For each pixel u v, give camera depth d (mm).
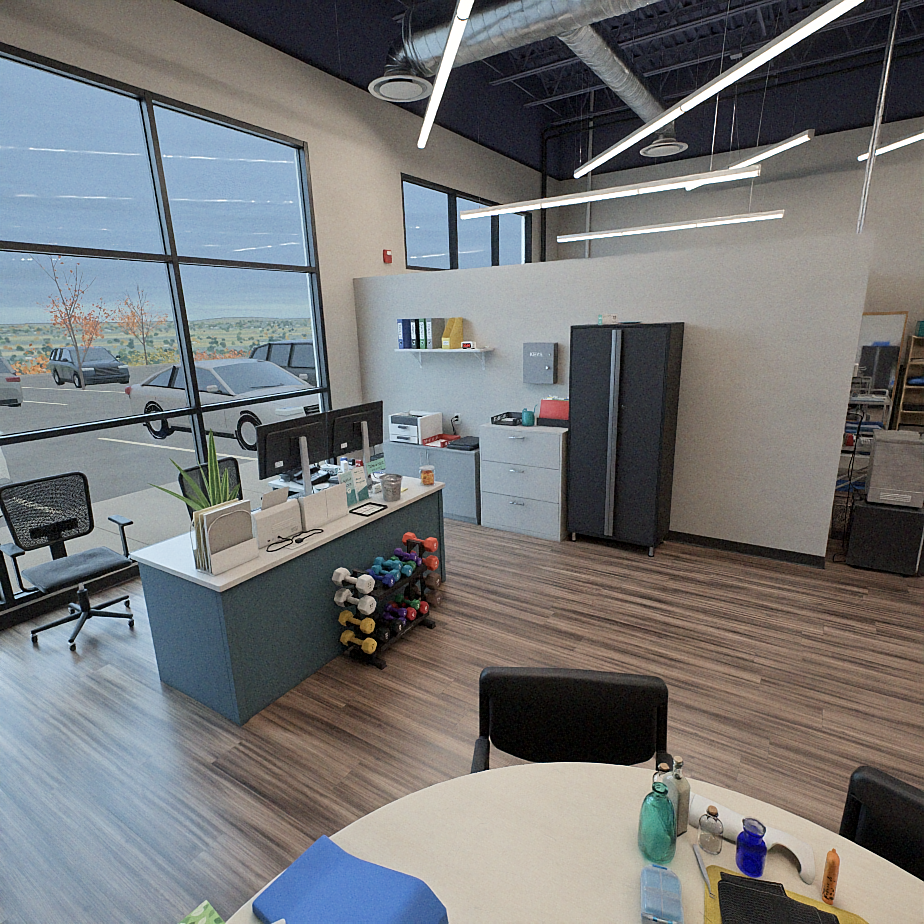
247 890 1960
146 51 4052
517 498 4959
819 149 7967
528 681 1706
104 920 1886
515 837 1300
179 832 2190
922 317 7790
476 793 1421
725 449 4374
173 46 4203
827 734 2589
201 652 2789
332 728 2706
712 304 4189
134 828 2216
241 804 2303
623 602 3794
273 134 4995
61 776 2486
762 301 4014
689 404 4440
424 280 5512
